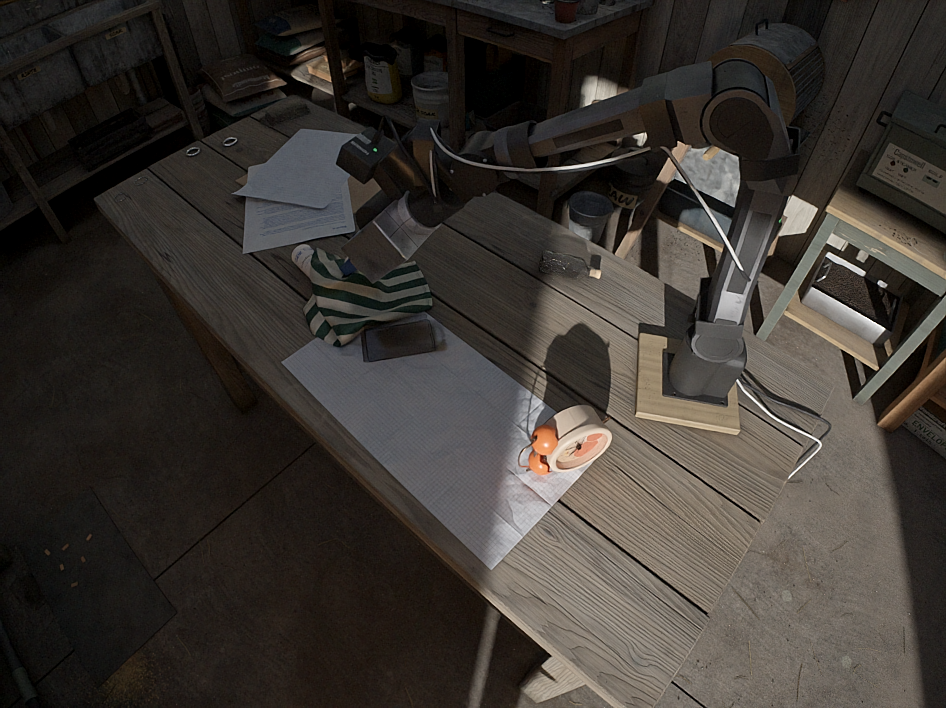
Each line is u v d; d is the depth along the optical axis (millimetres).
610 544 612
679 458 679
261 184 1044
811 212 1946
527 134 525
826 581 1353
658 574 590
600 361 775
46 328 1935
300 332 809
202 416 1690
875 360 1609
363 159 614
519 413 721
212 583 1365
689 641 542
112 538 1424
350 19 2882
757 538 1440
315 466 1587
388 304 839
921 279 1326
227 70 2634
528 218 975
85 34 1811
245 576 1381
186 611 1315
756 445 689
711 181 1657
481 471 669
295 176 1059
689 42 1863
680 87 432
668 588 578
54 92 1887
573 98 2405
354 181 1044
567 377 758
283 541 1444
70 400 1723
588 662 533
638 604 569
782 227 1946
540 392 742
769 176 439
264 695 1199
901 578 1340
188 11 2569
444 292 859
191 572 1381
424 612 1334
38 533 1418
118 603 1311
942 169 1221
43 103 1876
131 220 995
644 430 705
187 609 1318
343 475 1570
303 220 968
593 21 1616
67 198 2499
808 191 1903
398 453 684
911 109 1279
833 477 1548
